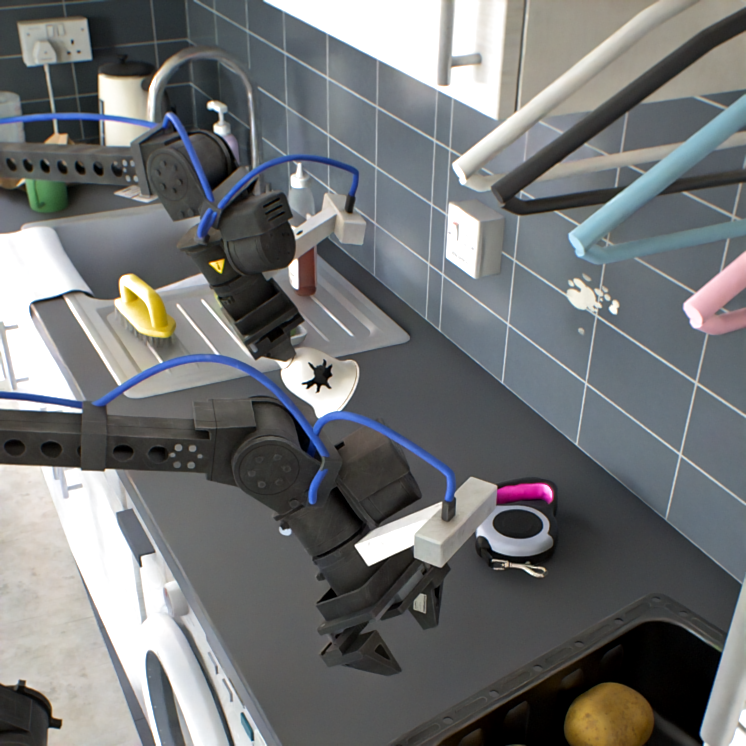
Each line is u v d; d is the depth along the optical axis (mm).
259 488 886
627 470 1523
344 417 833
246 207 1095
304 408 931
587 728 1031
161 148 1104
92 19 2621
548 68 988
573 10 966
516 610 1326
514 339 1702
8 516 1608
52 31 2556
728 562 1379
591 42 991
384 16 1132
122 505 1822
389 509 928
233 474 874
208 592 1350
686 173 1264
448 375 1794
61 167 1254
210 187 1143
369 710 1192
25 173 1247
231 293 1181
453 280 1828
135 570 1908
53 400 865
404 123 1838
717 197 1230
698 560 1405
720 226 756
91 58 2627
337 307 2005
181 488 1531
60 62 2603
